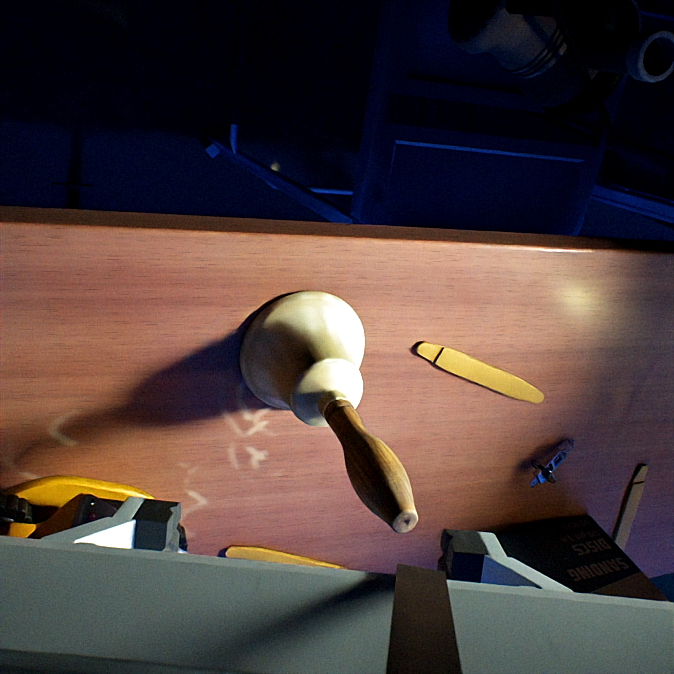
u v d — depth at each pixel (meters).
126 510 0.177
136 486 0.430
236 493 0.459
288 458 0.460
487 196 0.784
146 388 0.401
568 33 0.546
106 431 0.405
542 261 0.455
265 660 0.109
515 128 1.608
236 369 0.415
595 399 0.534
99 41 1.247
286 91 1.397
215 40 1.310
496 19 0.580
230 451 0.441
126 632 0.112
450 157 0.746
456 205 0.776
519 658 0.116
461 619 0.126
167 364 0.398
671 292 0.509
